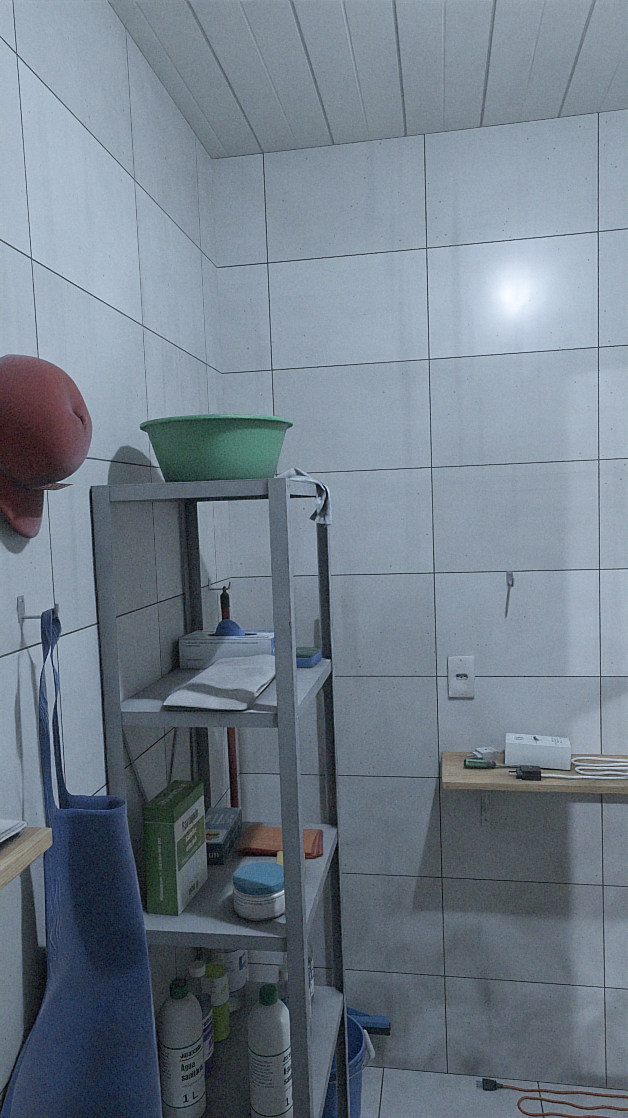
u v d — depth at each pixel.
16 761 1.123
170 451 1.414
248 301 2.201
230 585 2.051
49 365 1.082
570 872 2.186
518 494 2.123
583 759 2.102
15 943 1.112
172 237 1.841
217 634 1.795
